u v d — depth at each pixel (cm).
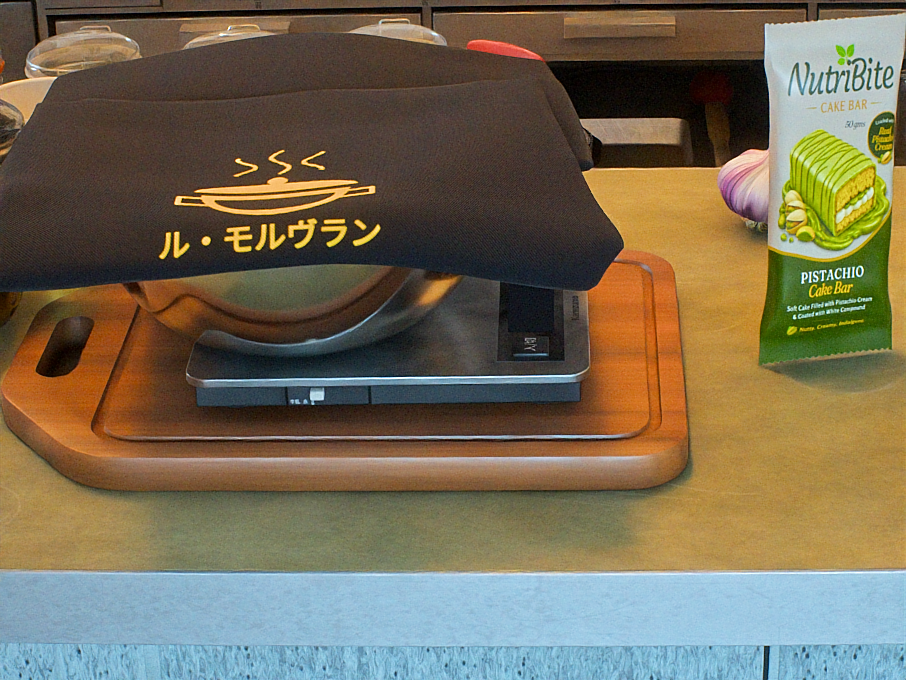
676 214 144.9
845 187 121.4
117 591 108.9
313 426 116.8
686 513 111.8
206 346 120.3
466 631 108.9
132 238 108.4
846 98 119.3
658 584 107.3
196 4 295.6
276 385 116.9
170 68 130.2
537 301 123.9
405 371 117.0
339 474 114.2
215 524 112.3
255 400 117.8
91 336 127.0
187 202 111.0
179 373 122.6
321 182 113.1
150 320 128.6
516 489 114.2
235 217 109.1
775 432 118.9
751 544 109.0
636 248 140.4
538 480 113.8
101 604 109.3
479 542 110.0
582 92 343.6
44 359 125.7
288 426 116.8
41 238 108.9
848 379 124.0
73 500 114.8
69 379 122.3
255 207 110.2
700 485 114.2
